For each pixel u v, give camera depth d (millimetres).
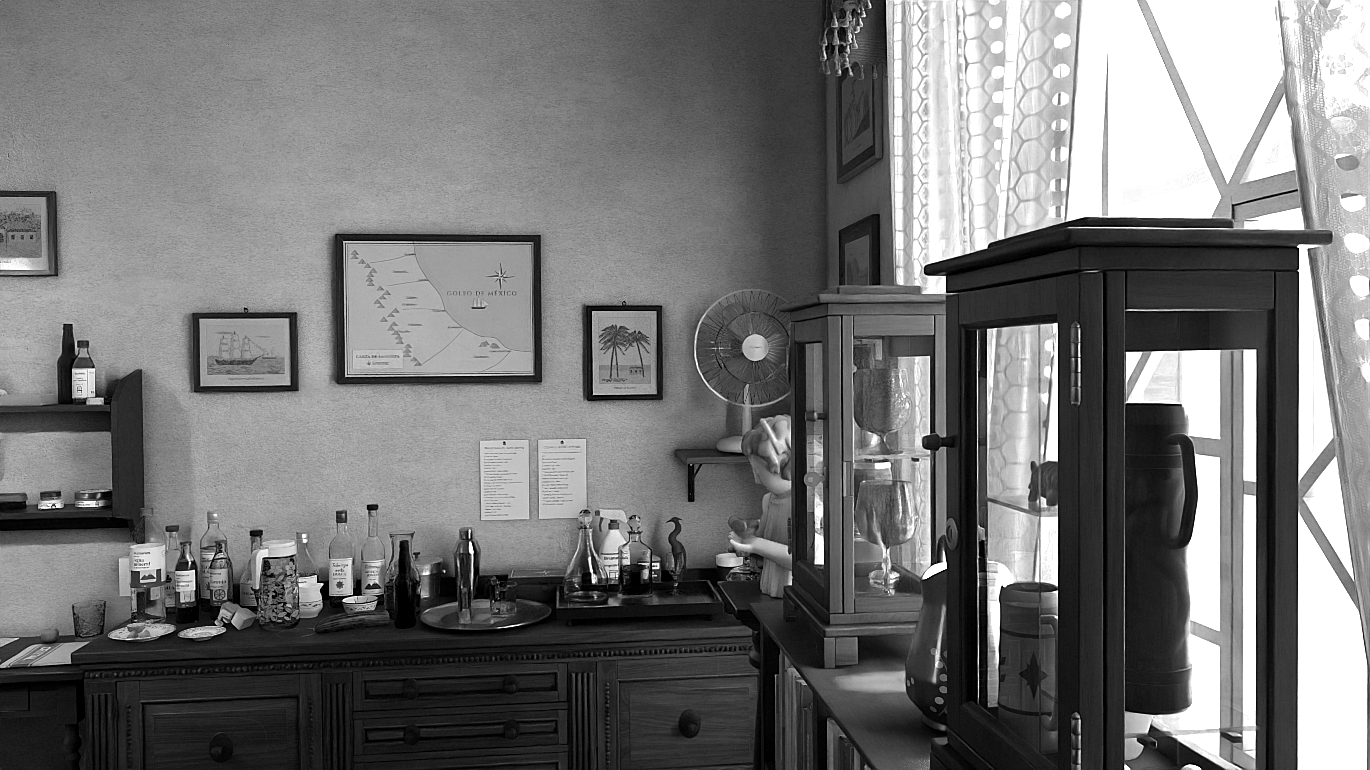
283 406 3219
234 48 3182
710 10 3360
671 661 2853
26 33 3109
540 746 2814
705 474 3385
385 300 3237
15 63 3106
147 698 2687
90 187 3139
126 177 3151
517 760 2807
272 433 3216
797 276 3411
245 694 2717
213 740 2705
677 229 3359
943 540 1339
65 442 3143
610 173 3330
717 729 2872
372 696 2761
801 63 3399
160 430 3176
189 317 3180
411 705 2770
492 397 3297
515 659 2799
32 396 2982
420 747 2774
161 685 2691
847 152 3109
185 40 3164
